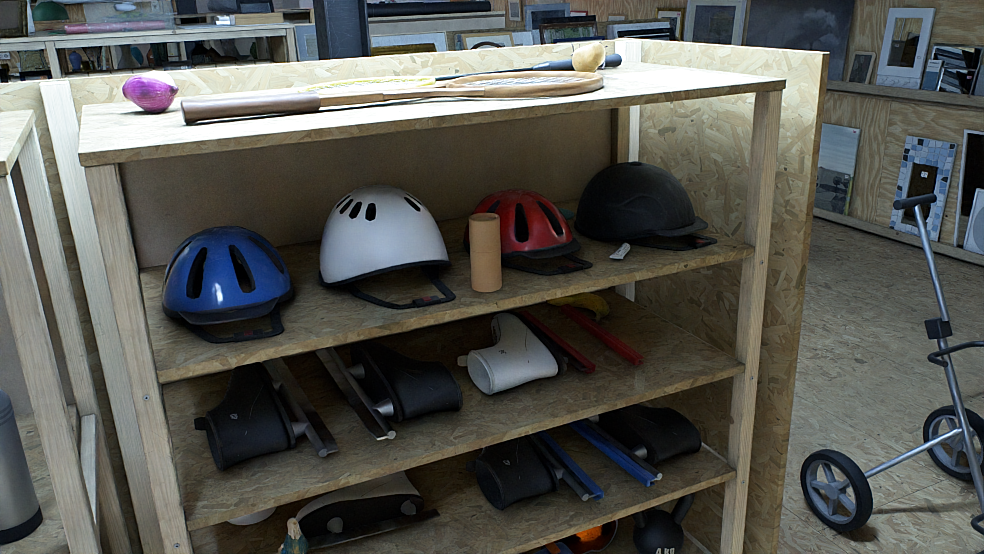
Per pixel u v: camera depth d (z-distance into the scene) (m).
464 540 1.452
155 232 1.468
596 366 1.561
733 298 1.691
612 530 1.792
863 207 5.312
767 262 1.490
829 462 2.444
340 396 1.482
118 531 1.577
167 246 1.484
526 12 4.592
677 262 1.400
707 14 6.316
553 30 4.576
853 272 4.603
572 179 1.822
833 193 5.459
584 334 1.705
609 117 1.816
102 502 1.546
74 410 1.466
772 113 1.388
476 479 1.630
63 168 1.395
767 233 1.467
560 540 1.771
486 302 1.254
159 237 1.473
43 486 1.240
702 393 1.848
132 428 1.581
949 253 4.712
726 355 1.587
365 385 1.489
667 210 1.468
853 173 5.315
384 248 1.249
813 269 4.673
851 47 5.178
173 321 1.225
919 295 4.243
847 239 5.177
